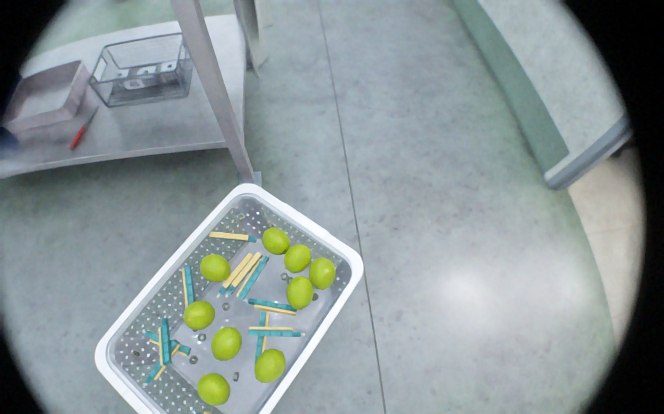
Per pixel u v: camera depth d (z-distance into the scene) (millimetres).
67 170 1071
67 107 842
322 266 635
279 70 1279
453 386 796
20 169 813
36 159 821
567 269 932
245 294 655
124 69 902
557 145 987
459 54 1351
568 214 1016
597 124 798
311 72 1275
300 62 1301
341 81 1254
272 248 661
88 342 826
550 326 857
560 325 858
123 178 1056
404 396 788
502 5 1138
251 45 759
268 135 1135
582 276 921
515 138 1150
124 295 887
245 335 632
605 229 992
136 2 1546
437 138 1139
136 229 976
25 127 856
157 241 960
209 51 542
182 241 961
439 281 917
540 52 990
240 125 864
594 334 841
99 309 868
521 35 1070
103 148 833
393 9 1490
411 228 987
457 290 906
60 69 918
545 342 838
